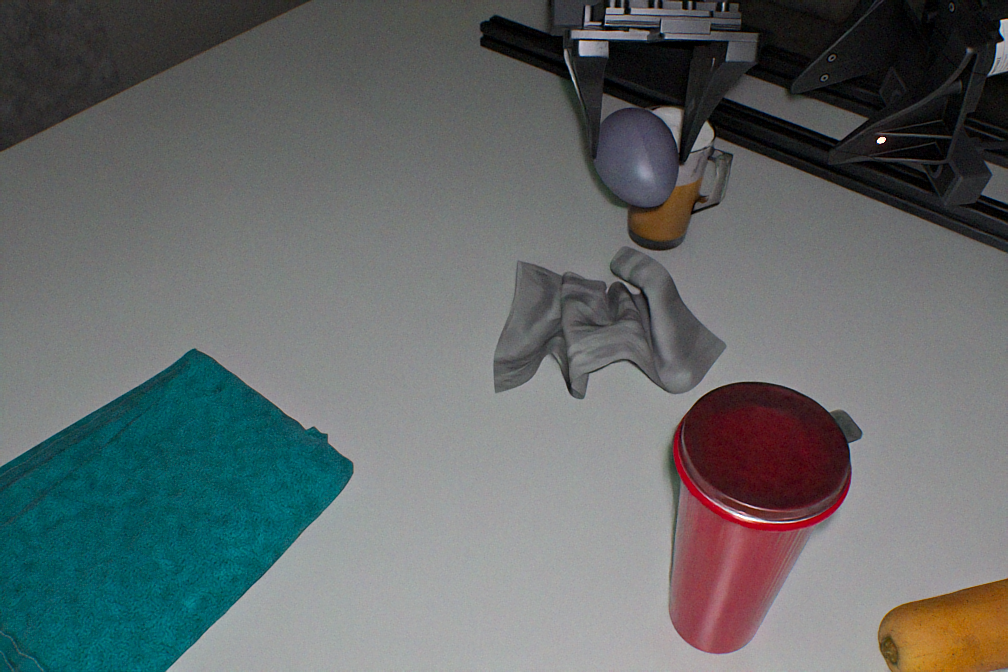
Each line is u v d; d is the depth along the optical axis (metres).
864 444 0.665
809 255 0.815
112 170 0.911
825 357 0.727
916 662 0.509
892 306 0.768
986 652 0.508
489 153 0.928
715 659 0.549
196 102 1.001
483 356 0.728
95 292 0.782
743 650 0.553
